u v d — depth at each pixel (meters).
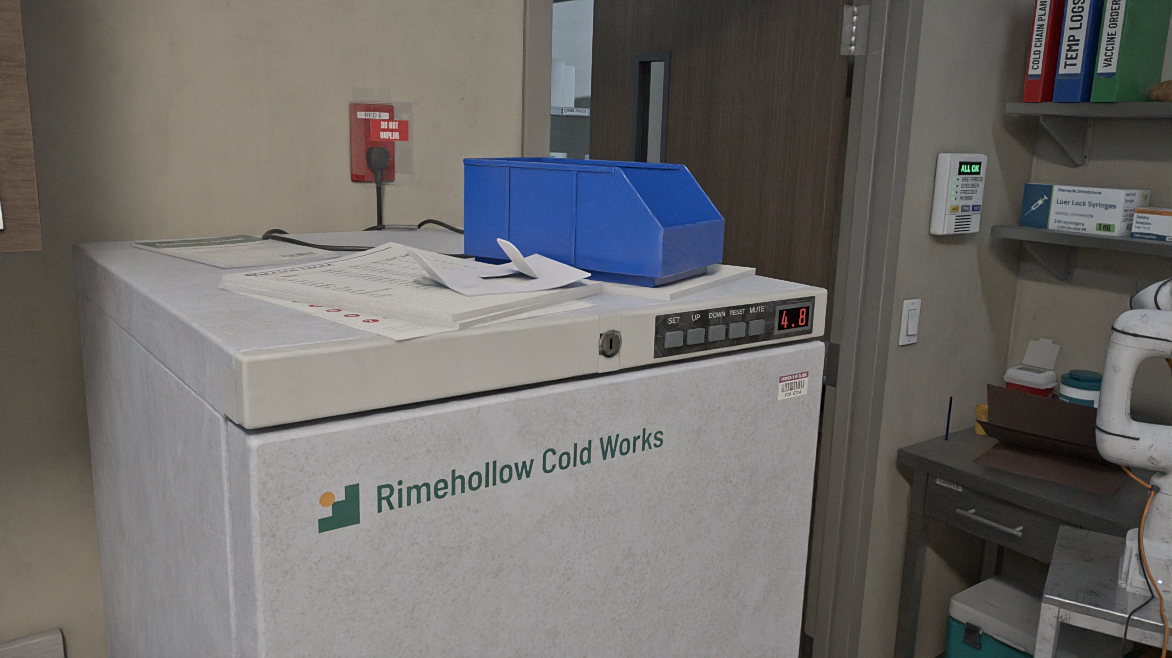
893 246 2.242
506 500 0.761
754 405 0.925
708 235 0.957
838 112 2.264
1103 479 2.205
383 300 0.764
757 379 0.921
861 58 2.229
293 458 0.643
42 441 1.219
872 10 2.174
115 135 1.204
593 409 0.799
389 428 0.684
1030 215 2.398
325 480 0.661
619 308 0.829
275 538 0.646
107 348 1.004
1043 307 2.600
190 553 0.789
